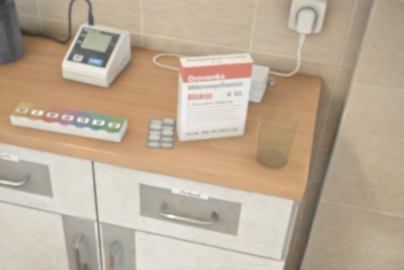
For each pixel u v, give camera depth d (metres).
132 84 1.225
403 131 1.242
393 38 1.116
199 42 1.303
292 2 1.151
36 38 1.359
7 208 1.244
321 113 1.344
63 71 1.221
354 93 1.212
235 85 1.022
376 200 1.381
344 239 1.489
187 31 1.293
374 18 1.100
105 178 1.109
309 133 1.116
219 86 1.017
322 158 1.426
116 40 1.223
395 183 1.336
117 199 1.139
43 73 1.244
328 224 1.469
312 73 1.283
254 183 1.009
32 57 1.293
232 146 1.076
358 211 1.417
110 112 1.144
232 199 1.062
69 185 1.147
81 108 1.151
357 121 1.254
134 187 1.105
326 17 1.193
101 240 1.235
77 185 1.142
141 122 1.123
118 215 1.169
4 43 1.232
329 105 1.325
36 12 1.359
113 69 1.216
